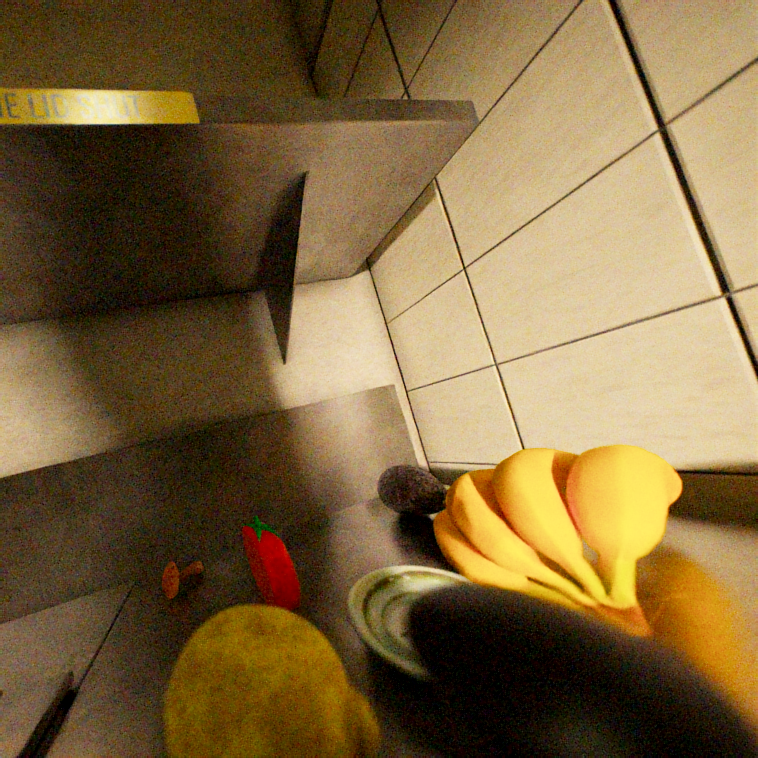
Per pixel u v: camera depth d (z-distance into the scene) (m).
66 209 0.248
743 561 0.154
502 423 0.351
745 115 0.172
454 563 0.194
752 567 0.149
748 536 0.170
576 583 0.168
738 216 0.181
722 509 0.212
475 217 0.326
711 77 0.179
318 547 0.307
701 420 0.212
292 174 0.270
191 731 0.092
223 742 0.086
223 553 0.361
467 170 0.323
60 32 0.453
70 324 0.403
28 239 0.267
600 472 0.146
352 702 0.097
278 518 0.396
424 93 0.348
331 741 0.084
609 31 0.211
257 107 0.220
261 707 0.088
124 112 0.198
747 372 0.191
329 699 0.092
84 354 0.402
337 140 0.248
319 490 0.412
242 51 0.516
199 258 0.353
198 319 0.440
